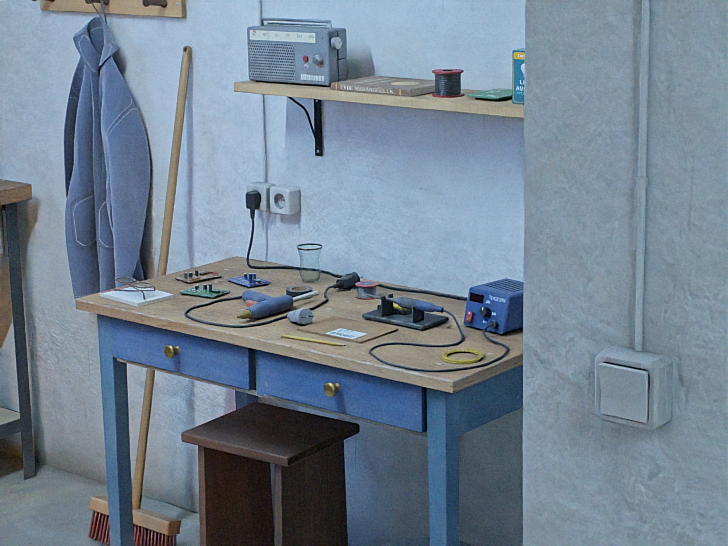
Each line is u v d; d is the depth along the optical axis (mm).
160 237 4447
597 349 1534
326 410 3457
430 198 3828
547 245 1548
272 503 4369
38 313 4851
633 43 1448
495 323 3468
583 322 1539
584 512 1581
